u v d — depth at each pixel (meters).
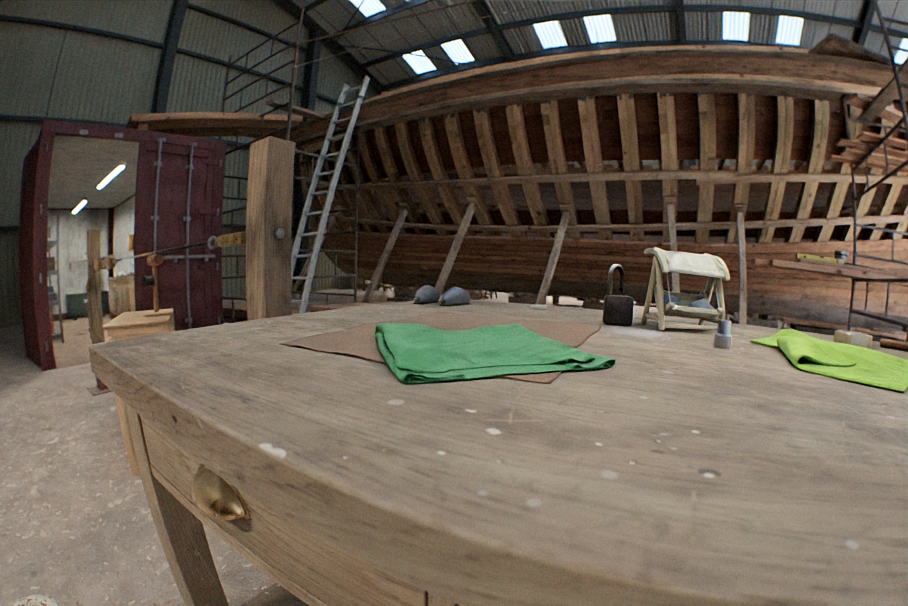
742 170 3.869
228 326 0.671
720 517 0.146
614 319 0.778
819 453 0.188
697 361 0.462
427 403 0.310
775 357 0.488
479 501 0.176
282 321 0.742
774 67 2.324
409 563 0.170
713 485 0.174
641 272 6.292
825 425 0.229
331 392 0.329
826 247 4.153
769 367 0.426
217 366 0.394
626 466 0.204
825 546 0.108
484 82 3.796
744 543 0.125
